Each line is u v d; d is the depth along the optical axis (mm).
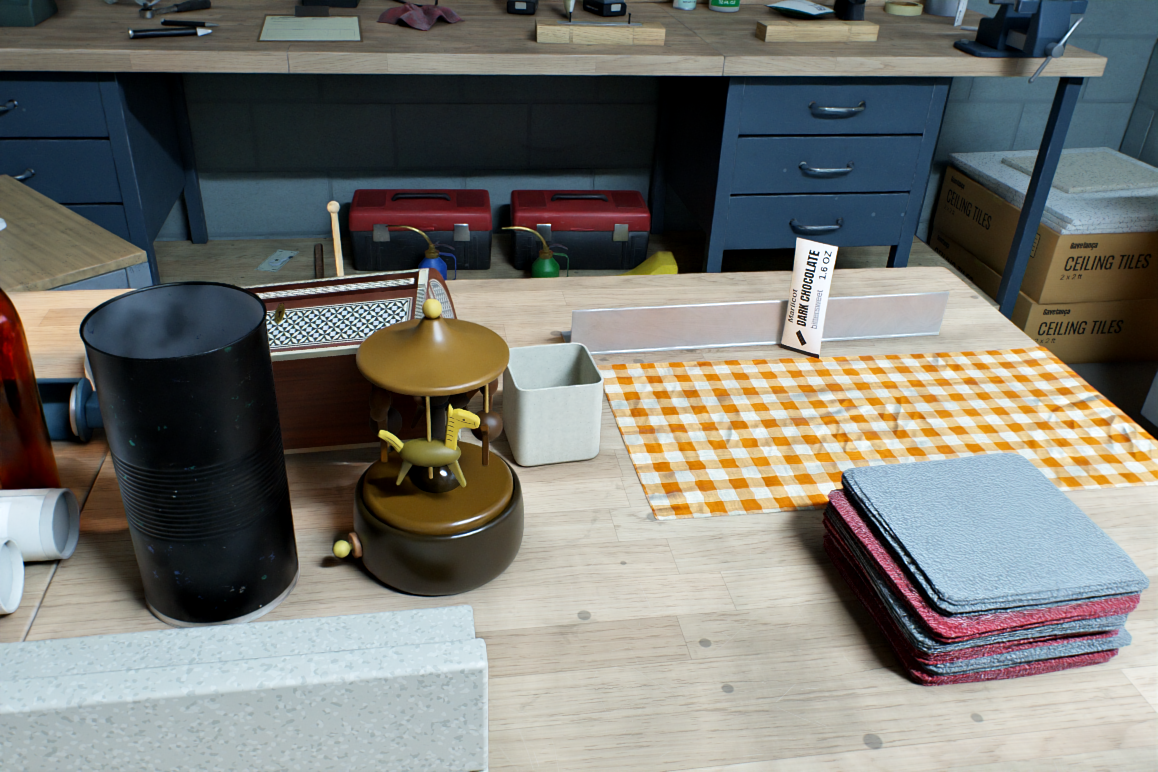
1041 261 2757
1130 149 3286
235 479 582
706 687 602
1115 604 609
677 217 3202
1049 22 2177
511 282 1107
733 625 649
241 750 481
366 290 696
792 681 609
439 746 503
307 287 706
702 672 613
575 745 561
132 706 455
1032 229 2644
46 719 451
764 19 2650
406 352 609
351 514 734
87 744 463
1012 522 658
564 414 775
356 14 2467
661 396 901
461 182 3026
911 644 605
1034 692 610
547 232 2777
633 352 974
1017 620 593
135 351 609
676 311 959
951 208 3186
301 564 684
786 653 630
